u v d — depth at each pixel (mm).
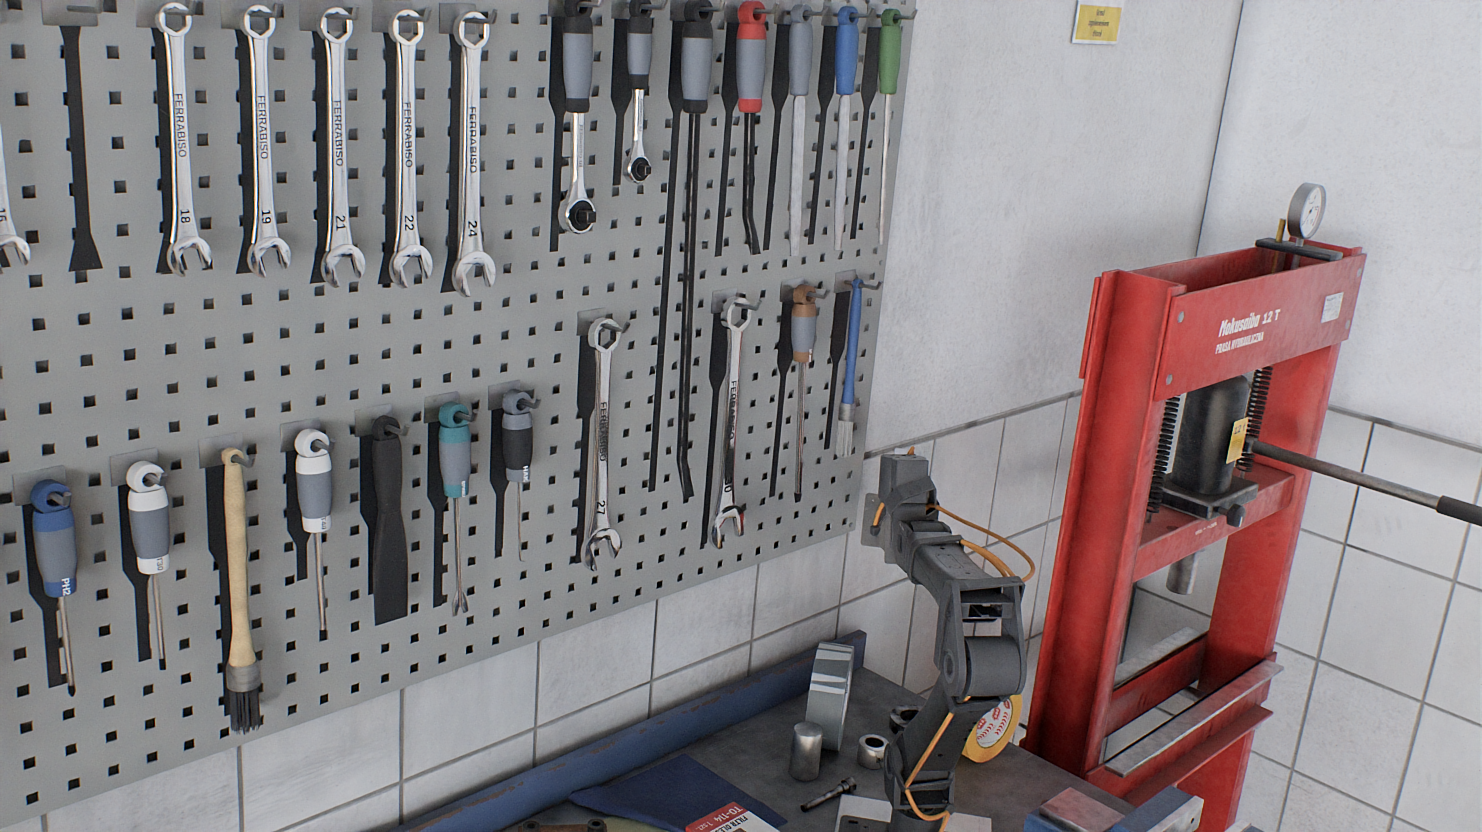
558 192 1579
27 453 1239
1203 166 2707
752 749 2003
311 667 1519
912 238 2110
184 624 1395
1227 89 2685
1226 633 2638
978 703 1567
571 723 1867
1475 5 2361
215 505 1383
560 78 1537
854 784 1916
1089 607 2154
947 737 1666
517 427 1578
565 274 1620
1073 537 2151
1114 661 2134
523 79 1504
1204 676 2686
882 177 1913
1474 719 2557
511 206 1539
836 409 2056
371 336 1457
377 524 1490
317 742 1578
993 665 1521
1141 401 2032
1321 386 2433
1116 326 2040
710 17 1623
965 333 2282
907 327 2163
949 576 1592
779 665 2119
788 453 2004
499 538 1659
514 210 1543
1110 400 2068
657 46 1623
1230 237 2730
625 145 1630
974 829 1834
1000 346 2368
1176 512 2262
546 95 1531
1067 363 2544
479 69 1426
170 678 1401
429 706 1681
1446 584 2551
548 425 1665
